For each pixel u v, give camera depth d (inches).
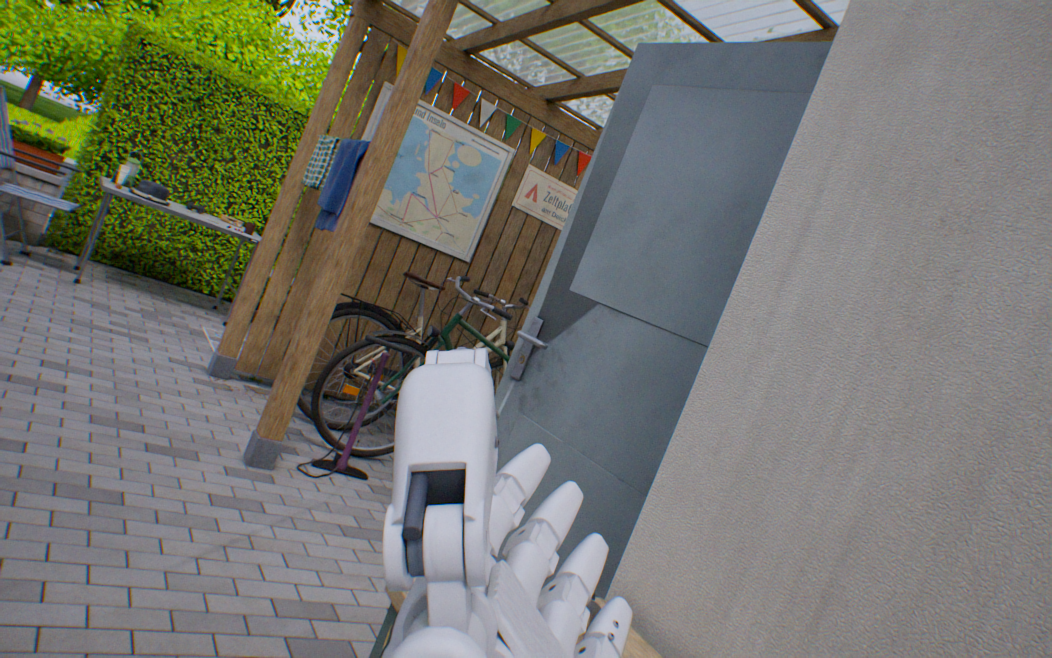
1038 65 40.43
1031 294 37.11
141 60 228.25
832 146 49.70
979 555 35.37
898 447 39.98
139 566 85.87
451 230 189.82
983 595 34.74
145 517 96.95
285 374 126.85
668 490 51.71
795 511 43.60
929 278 41.53
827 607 40.34
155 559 88.51
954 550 36.28
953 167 42.44
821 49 69.19
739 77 75.60
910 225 43.44
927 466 38.49
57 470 100.01
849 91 50.00
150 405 135.79
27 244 222.61
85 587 78.54
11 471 95.10
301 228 170.66
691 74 80.76
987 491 35.94
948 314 40.07
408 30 173.79
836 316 45.47
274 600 90.16
